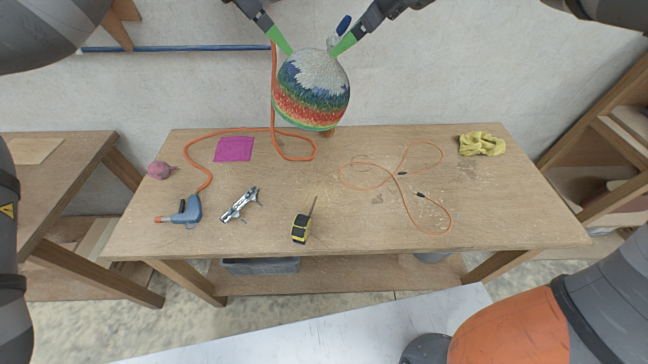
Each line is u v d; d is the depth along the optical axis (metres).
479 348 0.293
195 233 0.764
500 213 0.808
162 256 0.726
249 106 1.044
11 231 0.276
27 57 0.247
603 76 0.982
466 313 0.681
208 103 1.027
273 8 0.770
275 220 0.793
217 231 0.768
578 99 1.063
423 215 0.804
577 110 1.108
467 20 0.811
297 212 0.812
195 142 1.026
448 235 0.758
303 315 1.400
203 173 0.921
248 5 0.390
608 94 0.997
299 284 1.299
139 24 0.794
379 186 0.880
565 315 0.242
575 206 1.204
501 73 0.960
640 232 0.227
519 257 0.926
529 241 0.745
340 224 0.783
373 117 1.107
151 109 1.042
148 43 0.839
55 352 1.291
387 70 0.937
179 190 0.870
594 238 1.548
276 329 0.657
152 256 0.724
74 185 0.898
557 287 0.267
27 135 1.060
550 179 1.313
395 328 0.658
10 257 0.263
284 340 0.641
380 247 0.734
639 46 0.893
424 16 0.799
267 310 1.416
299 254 0.743
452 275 1.327
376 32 0.832
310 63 0.542
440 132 1.069
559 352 0.234
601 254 1.481
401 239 0.750
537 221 0.789
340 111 0.612
